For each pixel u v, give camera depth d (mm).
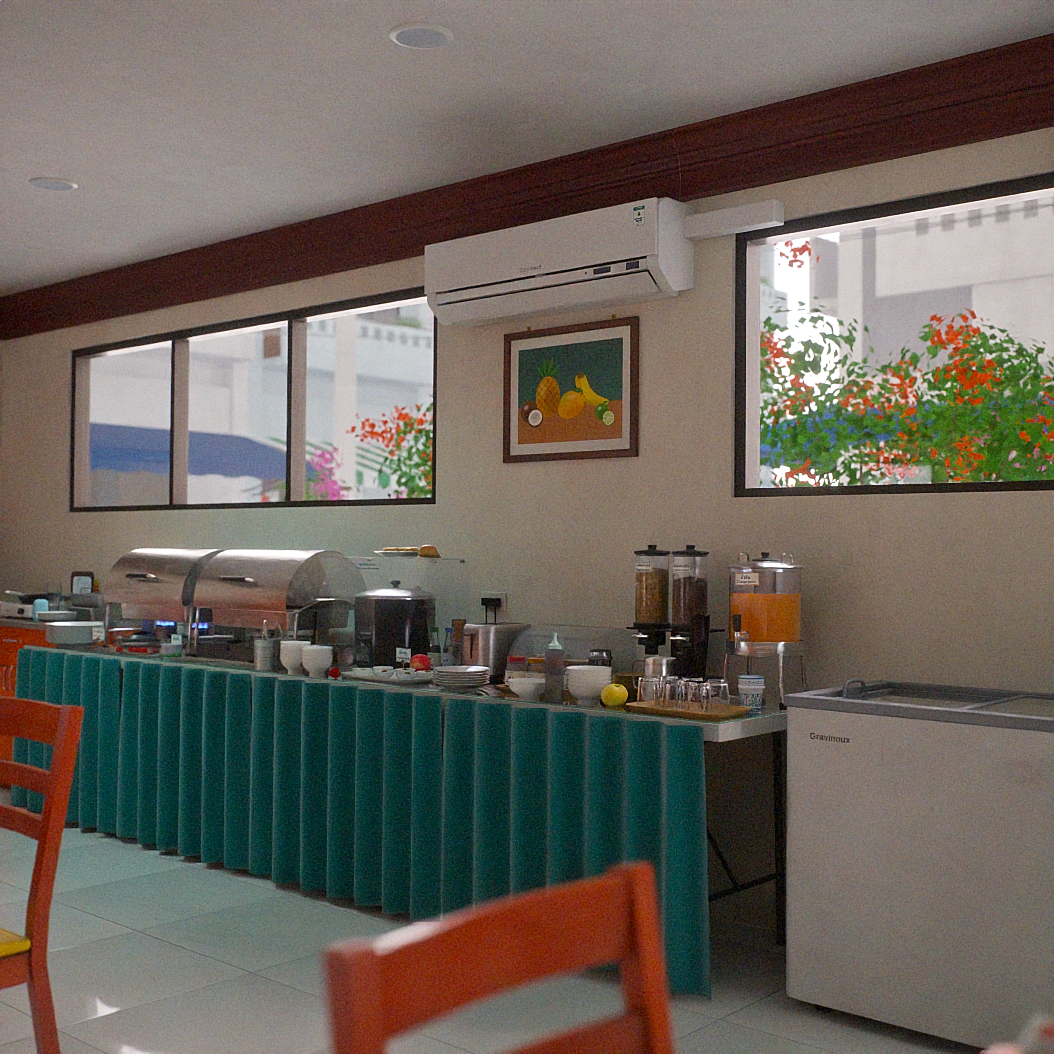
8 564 7622
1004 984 3088
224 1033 3292
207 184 5175
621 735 3723
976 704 3348
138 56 3822
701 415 4440
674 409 4515
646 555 4330
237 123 4423
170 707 5163
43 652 5861
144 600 5691
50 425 7334
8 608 6594
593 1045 1269
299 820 4670
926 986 3215
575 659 4630
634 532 4618
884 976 3289
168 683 5165
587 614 4751
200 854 5064
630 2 3417
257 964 3835
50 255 6474
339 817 4468
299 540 5854
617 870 1346
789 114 4174
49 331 7362
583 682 3919
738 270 4378
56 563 7260
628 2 3417
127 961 3854
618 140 4576
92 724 5563
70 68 3923
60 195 5356
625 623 4636
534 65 3869
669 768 3547
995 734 3114
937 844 3204
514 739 3918
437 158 4805
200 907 4432
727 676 4052
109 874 4866
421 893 4194
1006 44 3681
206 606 5387
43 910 2590
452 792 4113
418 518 5348
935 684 3800
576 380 4798
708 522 4413
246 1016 3412
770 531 4253
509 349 5012
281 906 4453
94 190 5276
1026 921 3057
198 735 5073
